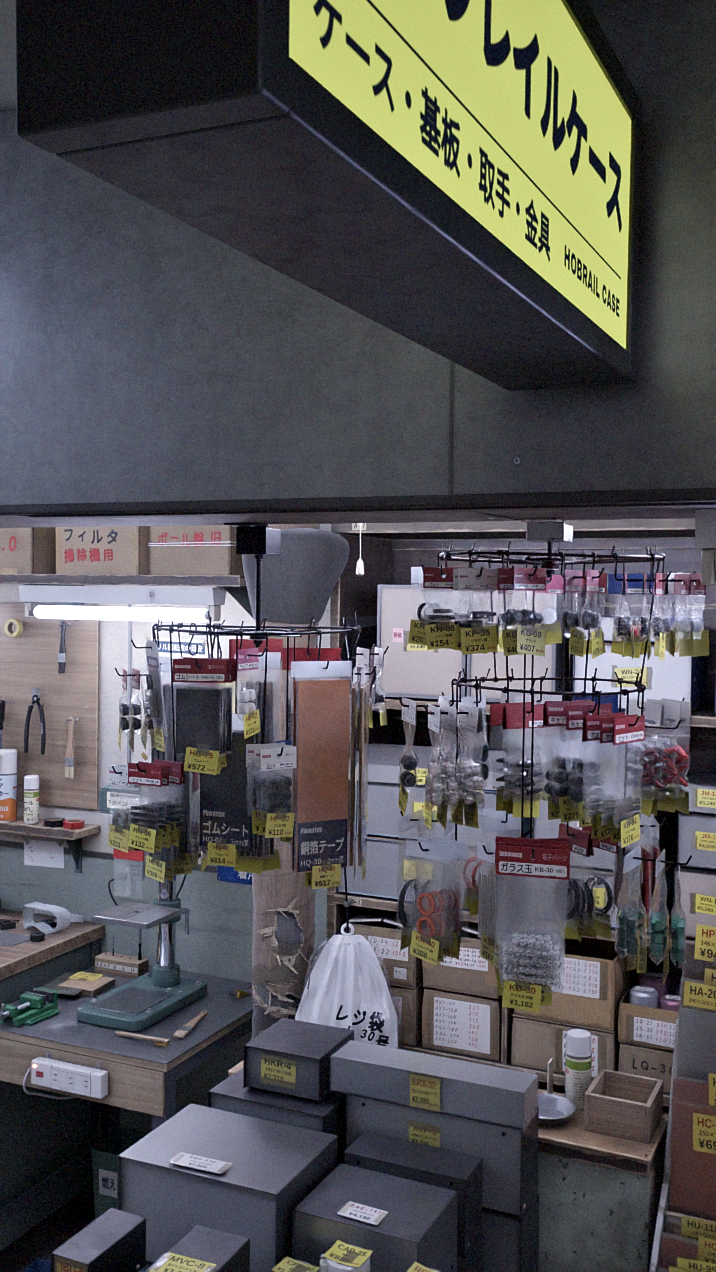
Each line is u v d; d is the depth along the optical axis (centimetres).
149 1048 284.8
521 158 90.3
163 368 155.1
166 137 59.3
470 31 79.5
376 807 281.4
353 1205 171.6
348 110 61.9
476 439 137.5
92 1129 352.5
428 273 83.6
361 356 143.3
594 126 109.8
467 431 137.9
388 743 310.7
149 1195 179.4
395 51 68.5
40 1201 332.9
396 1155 184.9
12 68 151.7
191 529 309.1
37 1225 350.4
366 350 143.0
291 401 147.4
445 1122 188.6
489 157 83.7
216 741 165.6
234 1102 198.6
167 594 310.6
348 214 70.8
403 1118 191.6
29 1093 295.6
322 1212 170.3
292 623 274.6
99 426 159.5
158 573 313.8
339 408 144.7
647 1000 256.8
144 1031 295.6
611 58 112.5
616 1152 188.1
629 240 123.5
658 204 128.4
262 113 56.1
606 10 130.3
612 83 114.4
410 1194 175.6
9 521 183.6
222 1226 174.3
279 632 169.4
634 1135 191.9
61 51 58.2
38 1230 347.7
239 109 55.7
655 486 129.2
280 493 148.3
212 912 338.4
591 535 277.8
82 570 325.3
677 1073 194.3
